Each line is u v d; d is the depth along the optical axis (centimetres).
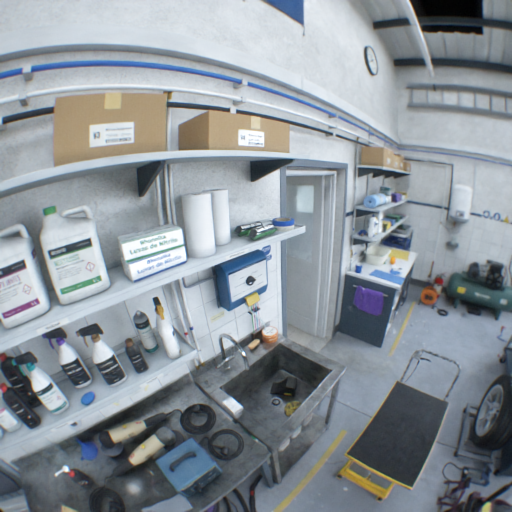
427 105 289.3
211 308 121.5
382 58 245.8
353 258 276.0
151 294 91.0
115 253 74.5
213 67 84.3
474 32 146.1
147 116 49.4
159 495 47.3
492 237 289.7
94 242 49.8
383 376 215.7
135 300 84.8
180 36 60.8
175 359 79.0
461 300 344.0
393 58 284.7
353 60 182.9
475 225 305.8
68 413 40.6
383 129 265.4
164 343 75.3
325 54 146.2
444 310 320.6
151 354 79.2
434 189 337.2
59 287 42.1
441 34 182.9
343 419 170.5
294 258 271.2
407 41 226.3
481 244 305.6
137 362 66.9
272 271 158.0
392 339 272.0
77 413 41.7
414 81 291.7
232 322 136.8
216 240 94.0
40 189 44.3
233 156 74.4
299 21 112.3
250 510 89.7
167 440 68.7
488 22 109.9
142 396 90.2
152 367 72.7
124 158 45.6
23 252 31.9
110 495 37.0
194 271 74.1
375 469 81.7
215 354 130.1
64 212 43.6
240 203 122.5
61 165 32.6
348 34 165.2
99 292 52.8
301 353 142.9
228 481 61.8
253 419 95.2
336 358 247.7
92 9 28.9
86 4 25.3
